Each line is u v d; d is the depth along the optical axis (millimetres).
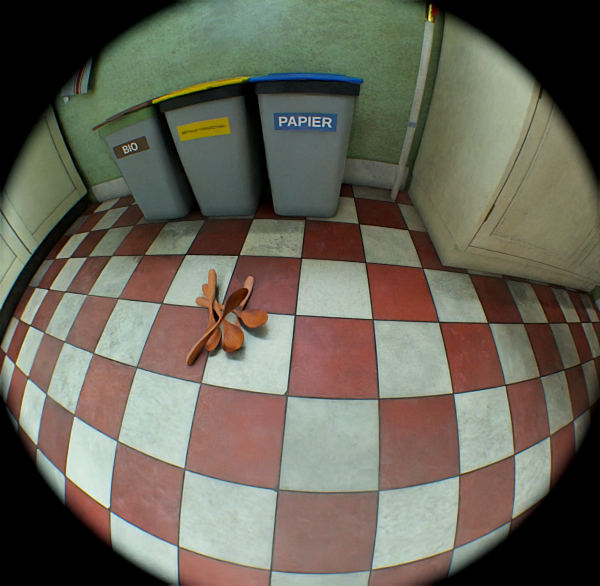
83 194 760
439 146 506
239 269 542
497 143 275
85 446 256
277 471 290
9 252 366
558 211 289
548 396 308
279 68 478
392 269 547
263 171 702
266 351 419
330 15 309
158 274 535
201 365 396
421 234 641
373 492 264
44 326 413
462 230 452
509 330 432
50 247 643
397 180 689
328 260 561
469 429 309
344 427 335
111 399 332
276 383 382
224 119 412
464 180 418
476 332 435
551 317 448
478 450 280
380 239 616
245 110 414
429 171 592
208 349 405
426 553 170
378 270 544
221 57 429
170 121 400
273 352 418
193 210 716
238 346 398
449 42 266
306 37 383
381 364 402
